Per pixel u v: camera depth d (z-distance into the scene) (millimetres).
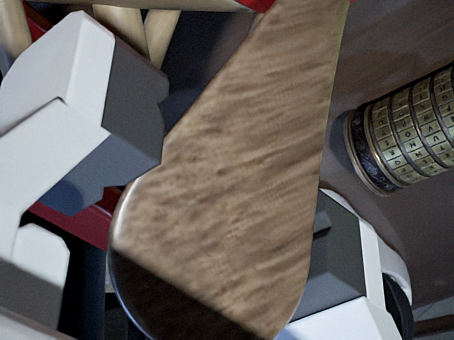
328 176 521
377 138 414
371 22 382
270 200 108
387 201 559
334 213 120
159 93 98
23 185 73
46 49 96
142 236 97
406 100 408
